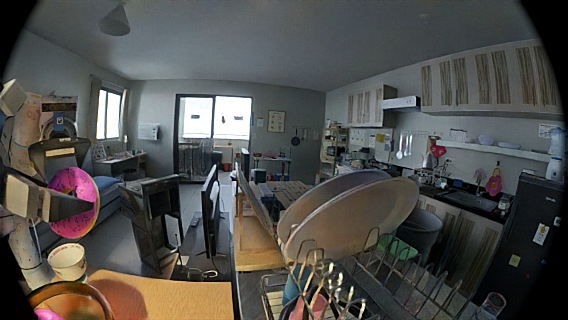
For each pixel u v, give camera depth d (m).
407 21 1.167
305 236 0.281
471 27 0.822
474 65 0.975
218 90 3.901
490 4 0.465
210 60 2.681
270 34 1.869
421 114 1.965
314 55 2.381
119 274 0.435
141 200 1.172
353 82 3.401
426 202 1.399
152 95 3.514
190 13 1.350
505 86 0.716
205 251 1.013
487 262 0.690
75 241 1.085
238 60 2.723
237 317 1.002
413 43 1.495
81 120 1.897
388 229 0.328
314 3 1.237
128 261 1.283
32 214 0.064
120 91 2.986
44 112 0.167
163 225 1.664
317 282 0.512
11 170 0.061
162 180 1.322
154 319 0.322
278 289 0.494
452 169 1.536
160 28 1.520
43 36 0.699
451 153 1.554
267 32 1.823
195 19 1.470
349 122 3.112
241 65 2.960
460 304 0.294
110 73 2.485
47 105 0.166
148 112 3.549
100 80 2.109
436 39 1.254
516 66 0.564
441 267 1.095
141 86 3.401
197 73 3.337
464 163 1.385
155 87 3.504
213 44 2.105
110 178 2.020
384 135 2.620
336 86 3.874
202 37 1.884
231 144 5.751
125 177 3.215
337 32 1.676
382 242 0.651
